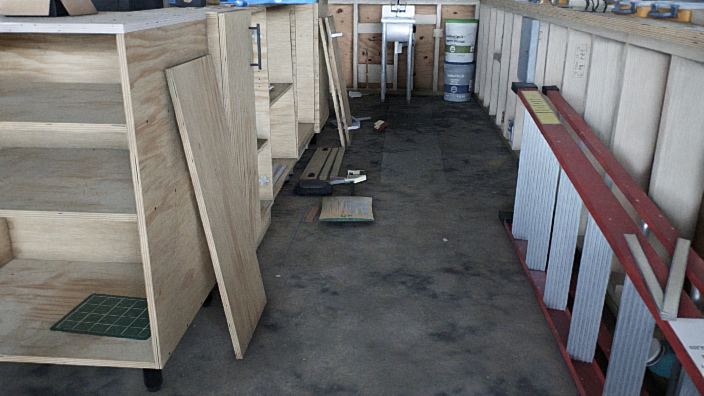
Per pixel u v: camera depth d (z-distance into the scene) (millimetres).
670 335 1136
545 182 2234
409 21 5522
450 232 2764
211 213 1709
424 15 5949
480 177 3556
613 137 2130
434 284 2284
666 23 1795
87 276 2058
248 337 1899
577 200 1922
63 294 1939
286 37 3237
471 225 2846
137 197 1443
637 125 2099
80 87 1869
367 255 2525
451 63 5751
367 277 2335
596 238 1646
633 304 1372
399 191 3307
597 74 2418
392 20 5530
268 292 2218
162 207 1568
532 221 2307
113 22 1373
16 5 1530
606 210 1569
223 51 1906
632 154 2133
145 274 1510
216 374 1751
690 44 1528
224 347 1881
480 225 2846
